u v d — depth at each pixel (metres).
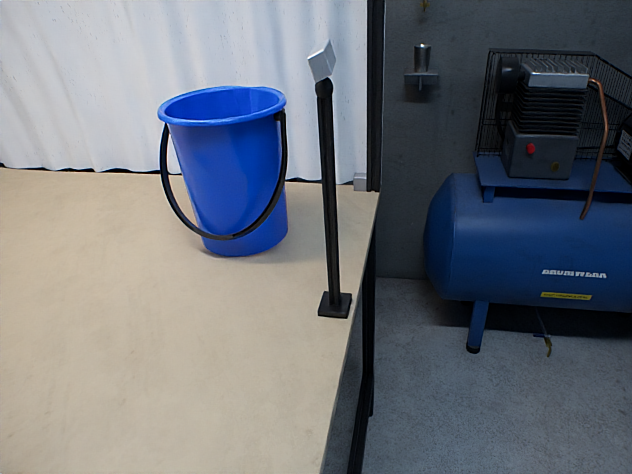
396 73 1.836
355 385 1.794
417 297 2.263
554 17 1.641
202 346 0.705
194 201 0.875
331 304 0.764
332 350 0.690
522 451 1.544
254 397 0.619
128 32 1.110
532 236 1.575
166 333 0.731
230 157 0.796
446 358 1.909
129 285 0.844
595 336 2.004
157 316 0.768
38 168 2.348
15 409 0.608
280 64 1.097
